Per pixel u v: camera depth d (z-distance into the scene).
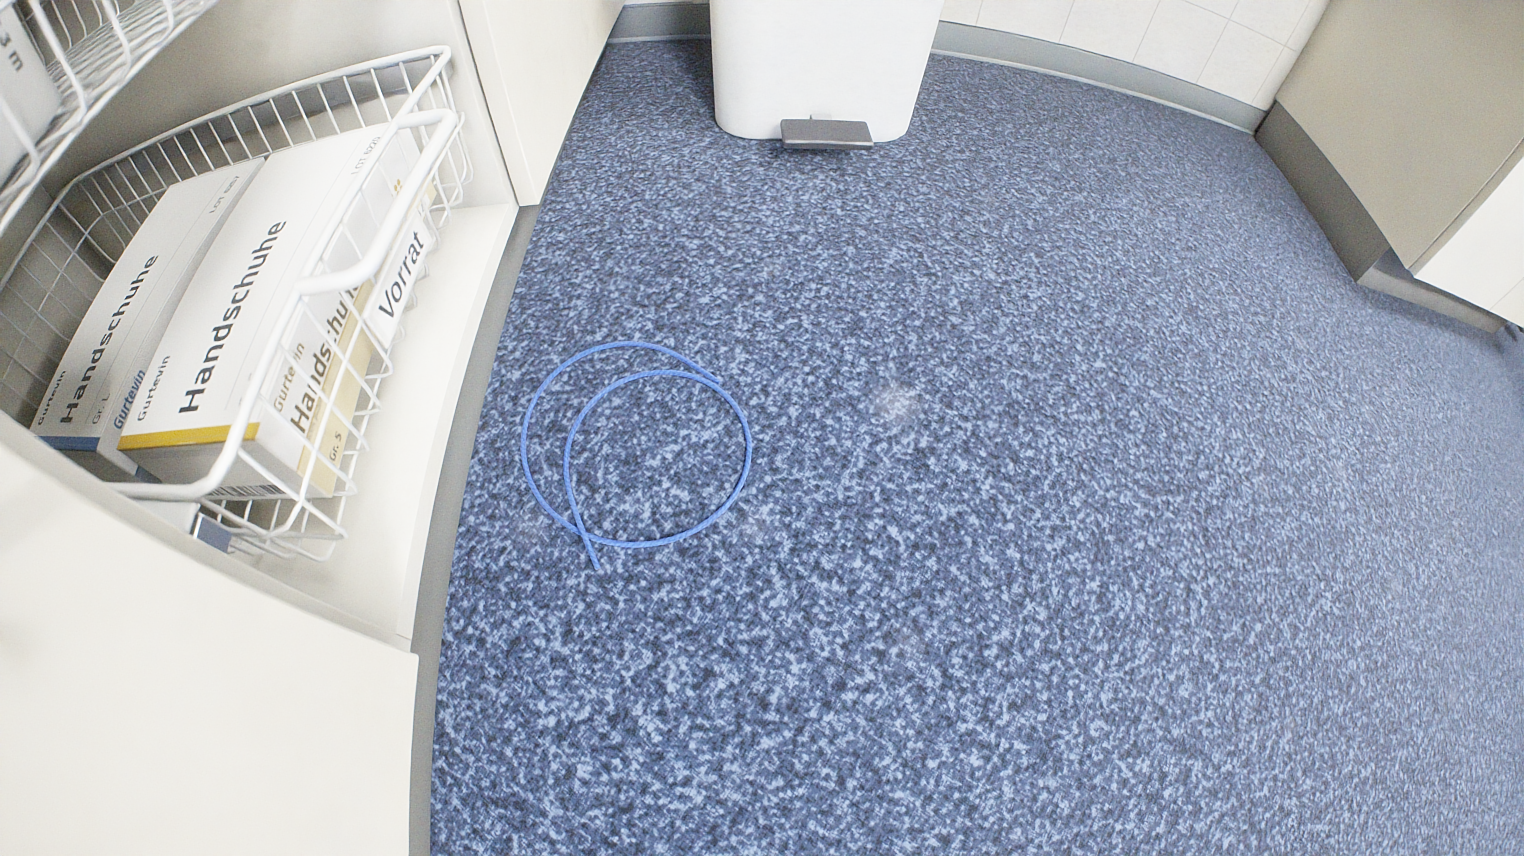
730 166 0.638
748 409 0.495
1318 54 0.641
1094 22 0.735
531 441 0.469
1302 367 0.582
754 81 0.586
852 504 0.463
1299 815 0.353
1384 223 0.606
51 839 0.052
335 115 0.323
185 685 0.116
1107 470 0.493
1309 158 0.738
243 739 0.138
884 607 0.429
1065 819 0.362
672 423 0.485
